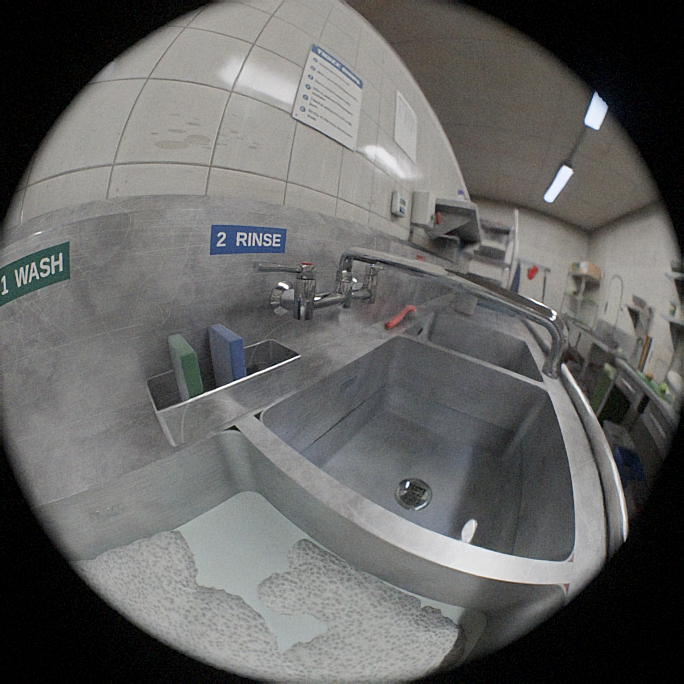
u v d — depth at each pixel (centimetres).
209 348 28.8
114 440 15.5
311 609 11.5
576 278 235.7
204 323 27.1
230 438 24.1
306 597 13.1
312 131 32.7
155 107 10.3
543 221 253.9
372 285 48.2
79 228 9.3
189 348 20.4
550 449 24.9
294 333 42.5
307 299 33.1
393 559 13.6
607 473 9.2
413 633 6.5
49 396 8.4
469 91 75.9
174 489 18.1
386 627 8.2
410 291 88.7
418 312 91.4
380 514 16.1
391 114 48.9
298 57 19.1
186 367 19.2
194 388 20.4
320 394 39.1
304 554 19.8
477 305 140.6
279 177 32.6
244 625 6.7
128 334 18.3
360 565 17.9
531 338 80.2
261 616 9.2
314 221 37.4
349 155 43.3
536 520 15.9
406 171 67.7
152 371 21.9
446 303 124.2
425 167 81.1
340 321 53.8
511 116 80.3
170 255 20.4
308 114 29.5
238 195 28.4
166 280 21.0
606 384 86.0
